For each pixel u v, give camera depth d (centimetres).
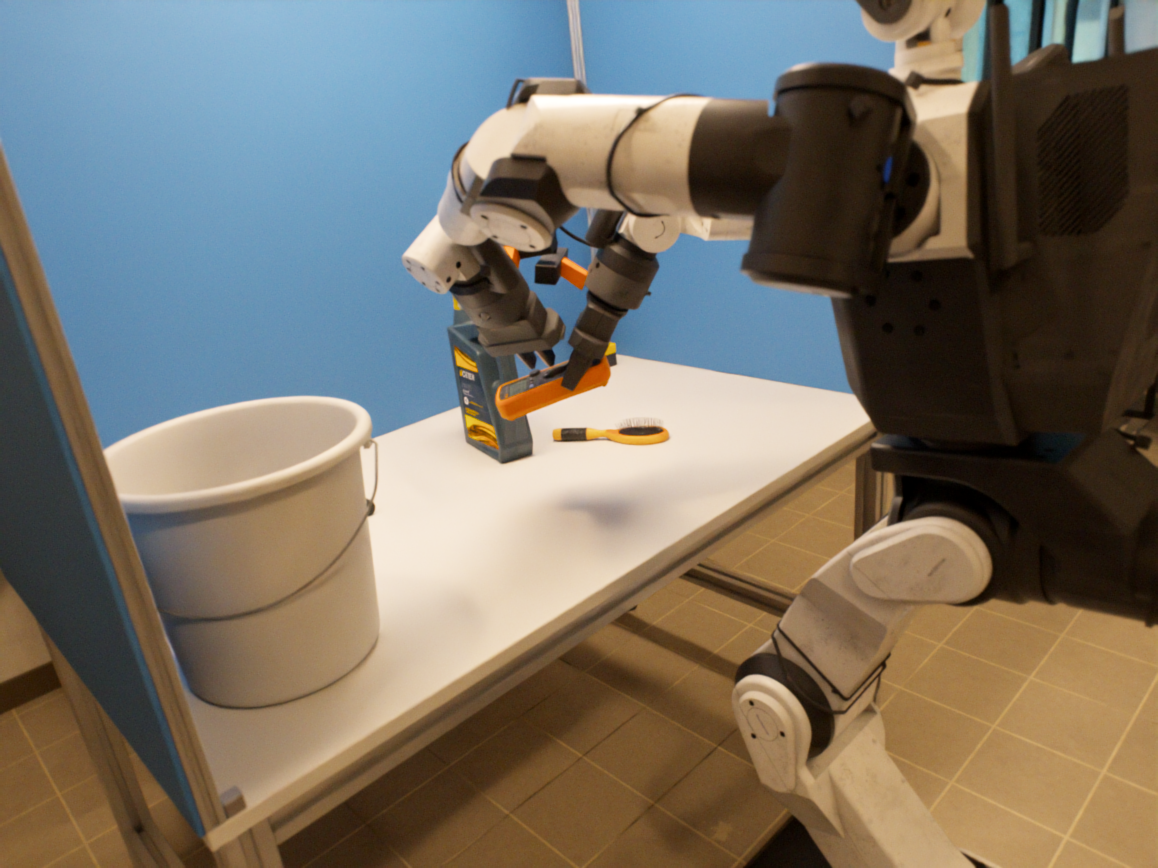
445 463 153.6
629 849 158.2
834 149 57.5
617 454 149.6
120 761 141.1
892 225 64.5
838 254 58.6
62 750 201.3
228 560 82.8
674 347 196.1
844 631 96.8
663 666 208.7
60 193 124.1
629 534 121.1
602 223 112.6
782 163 59.3
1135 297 61.2
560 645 106.3
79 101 123.5
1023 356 68.1
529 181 69.0
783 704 102.0
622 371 196.4
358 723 88.0
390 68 157.0
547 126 68.0
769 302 173.3
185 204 136.5
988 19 641.8
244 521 81.7
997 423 71.8
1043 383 67.7
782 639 104.3
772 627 219.4
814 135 57.8
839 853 109.5
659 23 170.3
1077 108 59.9
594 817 166.2
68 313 127.9
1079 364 65.3
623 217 113.8
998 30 58.3
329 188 153.2
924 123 64.8
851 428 150.2
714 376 186.0
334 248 156.2
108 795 141.1
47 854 171.2
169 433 99.6
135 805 144.4
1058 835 151.8
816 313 166.3
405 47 158.3
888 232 63.8
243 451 104.9
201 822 75.2
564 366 124.4
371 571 98.3
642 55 175.7
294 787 81.3
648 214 69.9
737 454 144.3
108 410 134.4
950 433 76.3
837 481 296.5
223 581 83.7
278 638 88.0
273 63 141.9
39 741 205.3
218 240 141.3
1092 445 76.3
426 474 149.6
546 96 70.2
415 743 92.4
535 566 115.2
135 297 134.0
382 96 157.0
